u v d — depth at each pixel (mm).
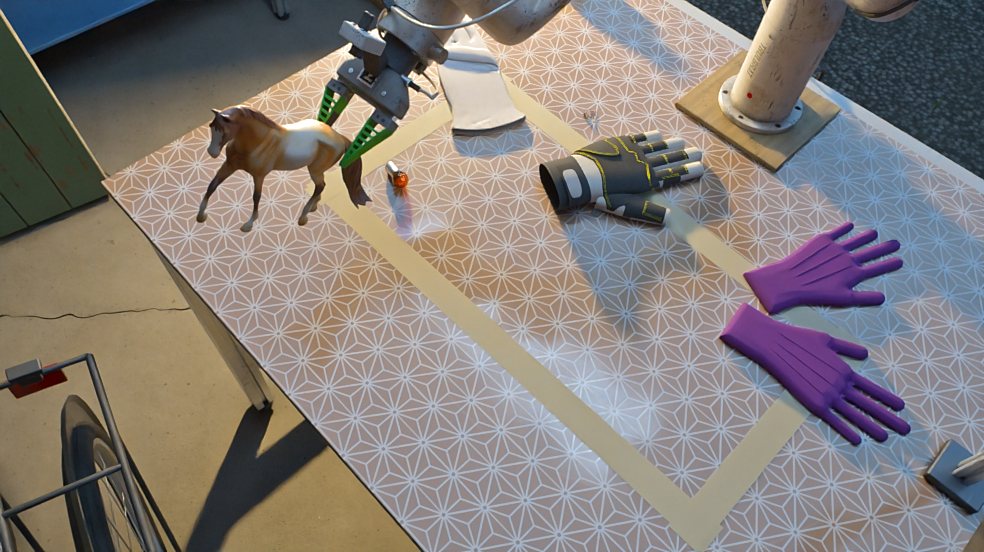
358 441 781
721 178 1007
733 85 1069
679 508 755
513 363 839
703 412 815
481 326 864
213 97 2130
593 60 1130
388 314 868
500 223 949
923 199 1001
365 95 804
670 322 878
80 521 780
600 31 1169
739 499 763
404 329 858
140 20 2303
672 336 867
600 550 729
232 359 1374
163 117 2078
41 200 1789
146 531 762
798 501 765
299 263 903
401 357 838
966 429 817
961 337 882
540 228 947
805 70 963
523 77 1103
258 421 1595
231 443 1565
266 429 1586
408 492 753
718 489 768
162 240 913
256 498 1504
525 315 875
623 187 959
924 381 848
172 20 2309
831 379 828
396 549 1460
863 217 979
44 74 2153
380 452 775
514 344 852
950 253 952
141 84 2148
